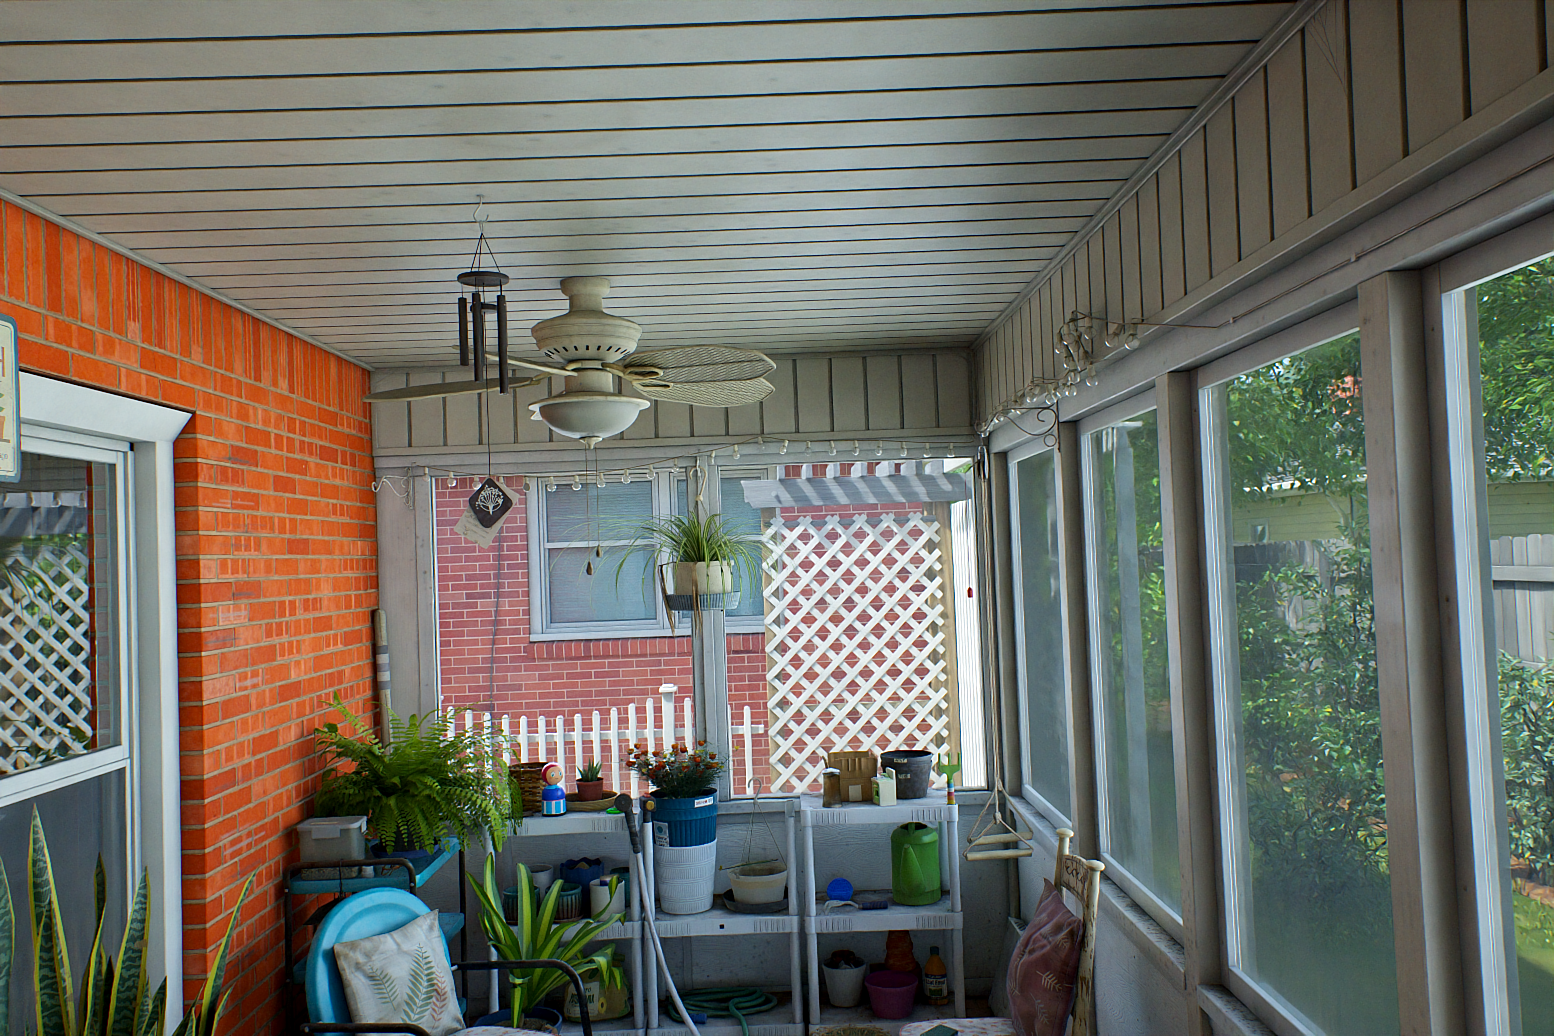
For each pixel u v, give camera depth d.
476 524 2.785
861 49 2.077
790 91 2.250
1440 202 1.704
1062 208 3.097
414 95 2.207
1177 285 2.633
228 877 3.653
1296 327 2.284
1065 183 2.886
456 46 2.008
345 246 3.205
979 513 5.142
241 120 2.303
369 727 4.953
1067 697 3.937
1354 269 1.951
